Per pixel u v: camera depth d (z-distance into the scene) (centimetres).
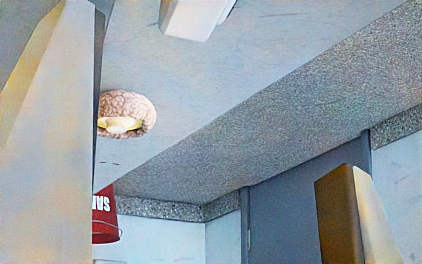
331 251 13.4
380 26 282.8
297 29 56.2
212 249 482.8
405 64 311.5
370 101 345.7
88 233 9.3
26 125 9.6
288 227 421.6
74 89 10.4
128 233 473.6
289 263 417.1
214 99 67.7
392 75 321.0
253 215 450.5
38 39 11.2
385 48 298.8
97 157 81.3
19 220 8.8
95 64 11.1
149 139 76.5
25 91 10.0
